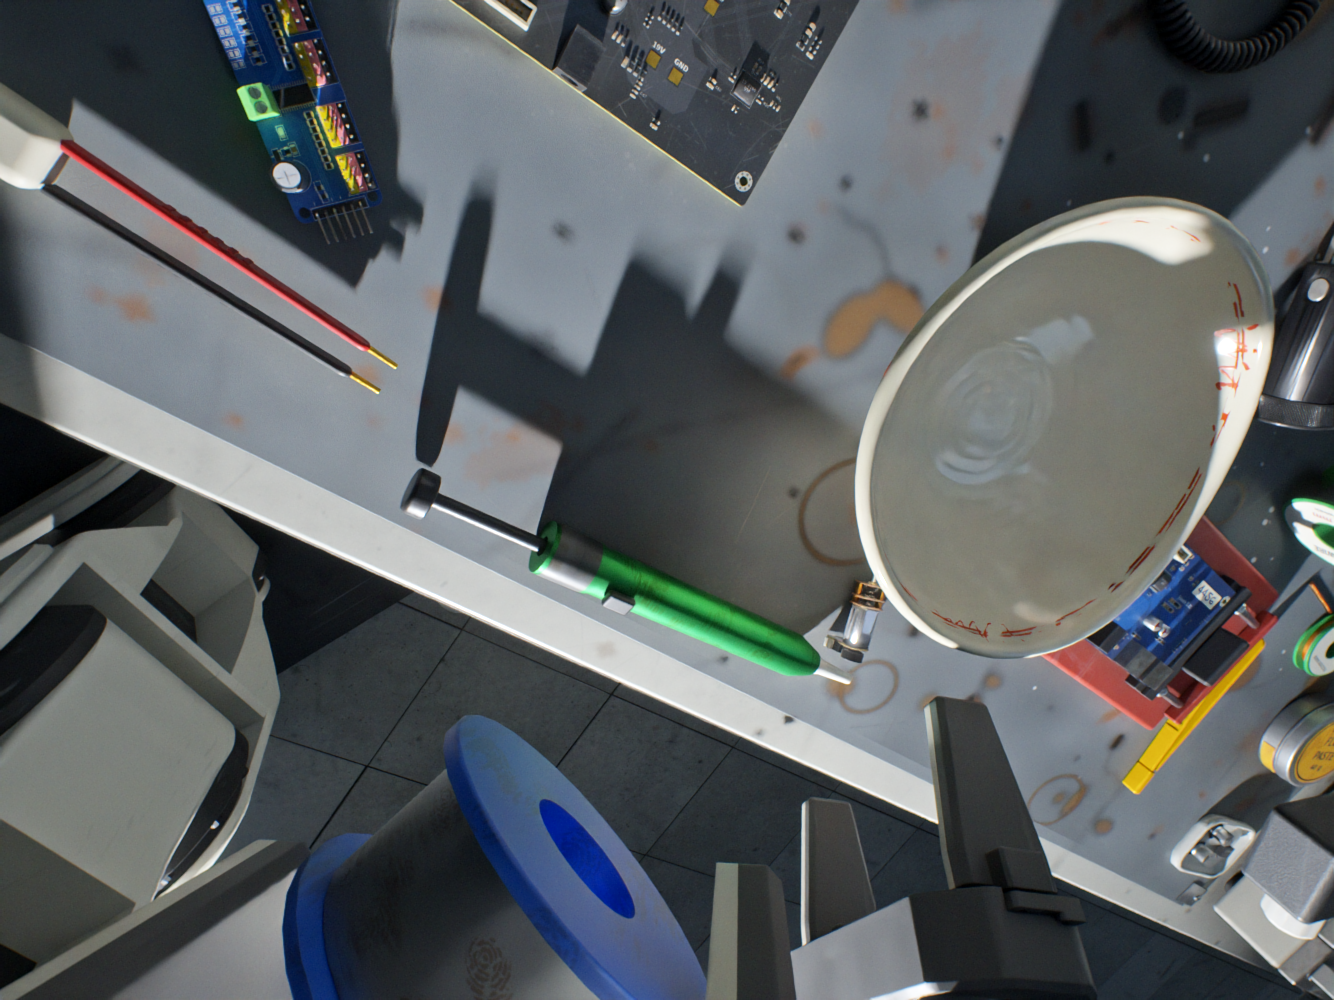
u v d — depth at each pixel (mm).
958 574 303
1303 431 376
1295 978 496
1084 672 392
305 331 231
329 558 892
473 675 1213
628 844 1471
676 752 1406
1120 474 310
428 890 88
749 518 305
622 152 235
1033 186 279
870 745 382
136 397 226
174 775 415
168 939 82
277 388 236
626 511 288
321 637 931
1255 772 500
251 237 217
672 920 120
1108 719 430
